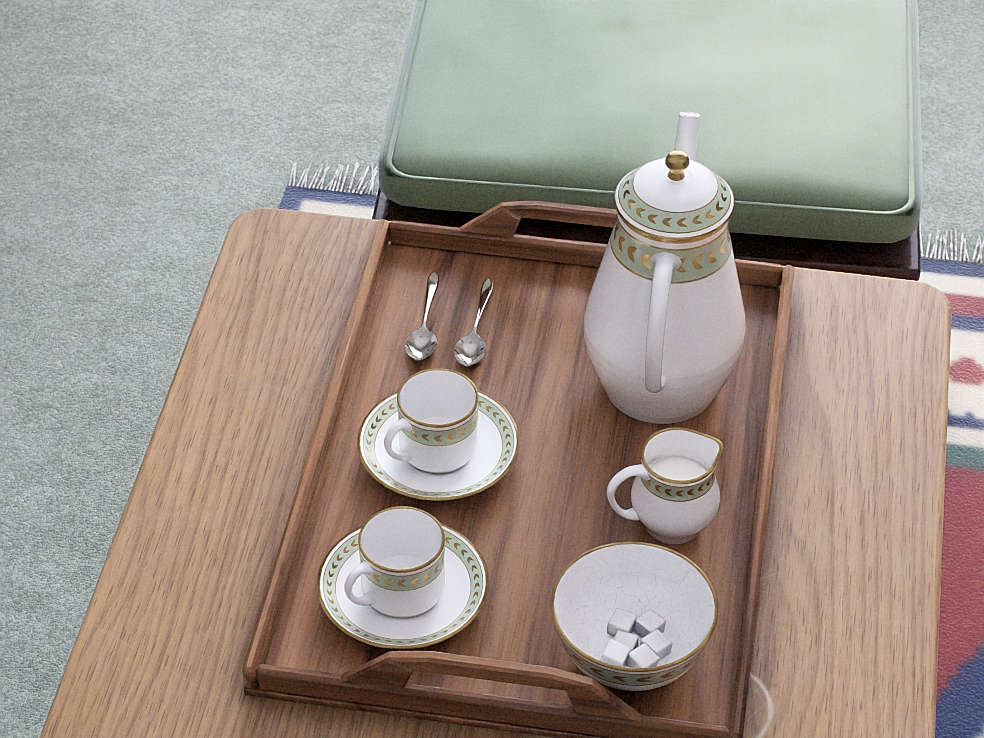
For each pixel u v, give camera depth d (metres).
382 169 2.131
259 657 1.564
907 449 1.735
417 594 1.580
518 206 1.833
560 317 1.825
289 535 1.635
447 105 2.175
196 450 1.730
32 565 2.248
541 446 1.727
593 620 1.594
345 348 1.767
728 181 2.106
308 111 2.741
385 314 1.826
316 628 1.605
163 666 1.589
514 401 1.760
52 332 2.476
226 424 1.749
